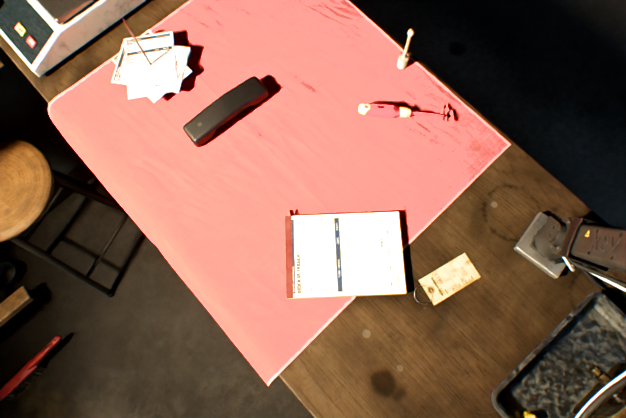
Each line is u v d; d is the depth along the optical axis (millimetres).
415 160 883
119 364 1682
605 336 786
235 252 833
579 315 796
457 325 794
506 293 809
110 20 953
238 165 882
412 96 923
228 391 1651
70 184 1340
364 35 966
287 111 915
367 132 901
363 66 944
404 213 852
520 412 752
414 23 2102
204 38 967
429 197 861
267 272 822
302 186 868
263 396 1646
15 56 960
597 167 1890
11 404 1645
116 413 1633
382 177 873
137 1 967
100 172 894
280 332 791
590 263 675
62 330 1718
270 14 984
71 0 885
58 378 1669
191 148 894
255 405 1637
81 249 1808
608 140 1924
